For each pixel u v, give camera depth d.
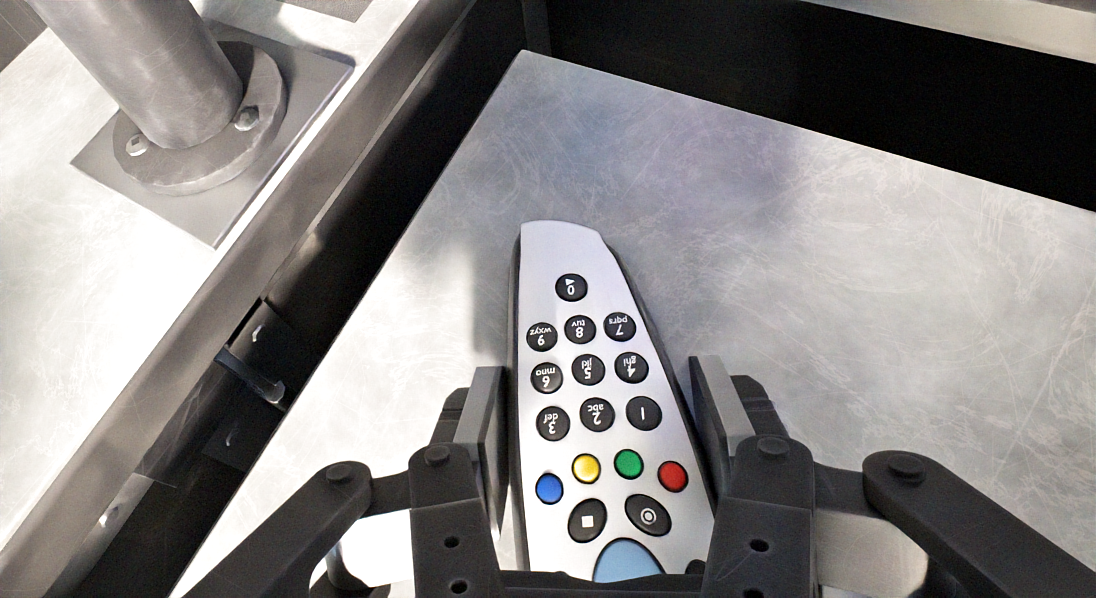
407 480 0.131
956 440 0.150
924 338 0.164
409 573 0.122
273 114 0.250
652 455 0.141
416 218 0.222
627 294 0.168
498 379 0.158
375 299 0.208
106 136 0.276
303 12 0.300
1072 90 0.348
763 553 0.085
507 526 0.162
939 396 0.156
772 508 0.093
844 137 0.464
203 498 0.293
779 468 0.108
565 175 0.218
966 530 0.088
